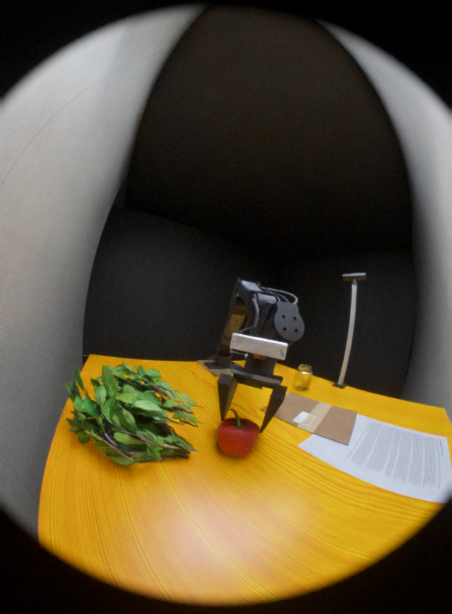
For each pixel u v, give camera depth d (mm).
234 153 1274
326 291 3198
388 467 116
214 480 179
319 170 1210
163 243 2849
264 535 69
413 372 1074
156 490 136
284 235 2850
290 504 120
